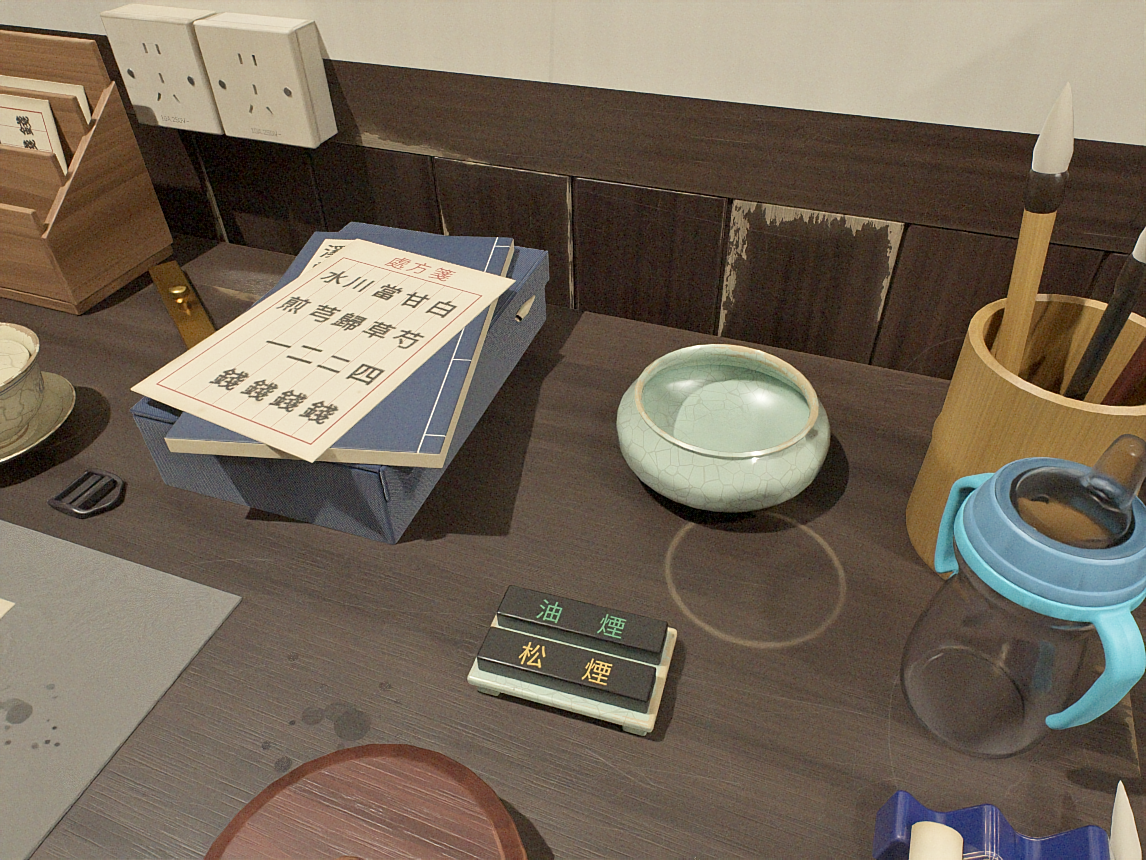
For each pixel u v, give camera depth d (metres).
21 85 0.673
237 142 0.709
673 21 0.519
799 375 0.496
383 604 0.440
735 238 0.595
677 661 0.409
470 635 0.424
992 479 0.318
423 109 0.623
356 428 0.441
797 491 0.462
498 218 0.659
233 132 0.659
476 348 0.497
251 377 0.476
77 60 0.637
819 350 0.626
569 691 0.379
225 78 0.630
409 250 0.589
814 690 0.395
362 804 0.320
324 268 0.571
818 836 0.344
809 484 0.470
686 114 0.552
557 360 0.604
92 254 0.659
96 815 0.357
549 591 0.444
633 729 0.377
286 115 0.630
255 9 0.622
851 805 0.353
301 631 0.428
